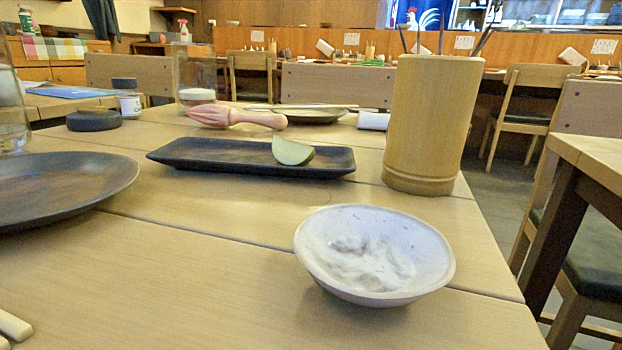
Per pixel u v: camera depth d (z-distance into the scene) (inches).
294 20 133.37
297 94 44.15
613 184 15.80
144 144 16.47
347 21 127.00
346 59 122.05
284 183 12.37
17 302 6.19
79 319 5.87
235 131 19.99
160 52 150.09
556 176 96.65
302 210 10.31
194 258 7.72
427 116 10.71
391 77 42.68
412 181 11.67
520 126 91.28
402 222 7.96
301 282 7.07
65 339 5.46
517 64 86.17
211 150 14.76
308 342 5.61
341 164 13.58
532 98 102.20
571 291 24.79
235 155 14.21
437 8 187.87
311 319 6.10
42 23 102.50
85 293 6.49
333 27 129.47
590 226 31.00
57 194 9.83
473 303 6.69
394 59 119.91
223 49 140.47
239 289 6.78
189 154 14.06
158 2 146.12
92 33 118.77
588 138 22.41
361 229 8.18
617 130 30.42
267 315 6.15
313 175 12.45
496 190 84.08
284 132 20.23
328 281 5.63
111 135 17.82
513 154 110.14
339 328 5.93
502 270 7.79
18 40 82.55
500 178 92.87
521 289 26.54
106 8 118.16
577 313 24.56
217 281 6.99
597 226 31.06
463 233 9.38
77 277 6.92
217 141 15.29
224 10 141.41
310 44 127.78
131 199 10.53
